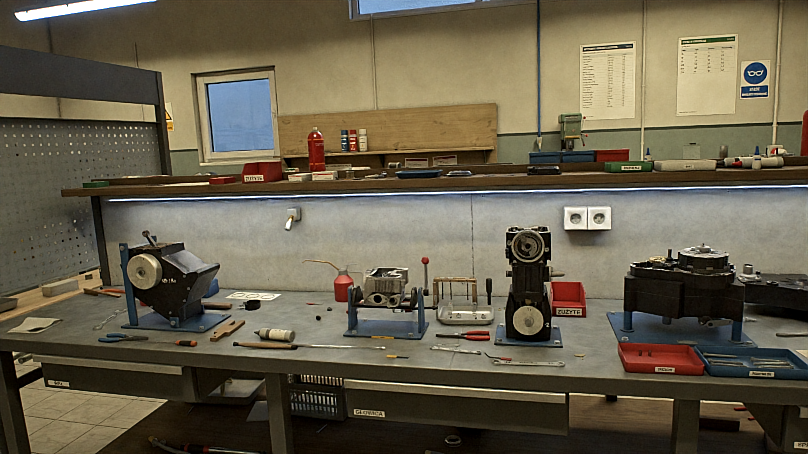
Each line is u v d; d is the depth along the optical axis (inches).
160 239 88.29
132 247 68.58
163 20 193.75
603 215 69.21
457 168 74.43
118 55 200.88
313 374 56.53
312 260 76.51
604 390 49.22
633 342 56.14
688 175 61.50
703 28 152.15
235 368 58.85
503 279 75.28
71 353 64.50
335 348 59.30
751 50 150.08
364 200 78.33
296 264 82.86
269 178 76.71
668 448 80.87
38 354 65.95
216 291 84.07
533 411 52.36
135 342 63.77
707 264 54.14
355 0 178.41
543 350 56.02
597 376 49.33
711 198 66.91
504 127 170.75
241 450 84.13
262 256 84.09
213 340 63.06
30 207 81.58
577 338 58.86
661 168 62.99
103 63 94.23
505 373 51.29
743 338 55.52
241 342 60.78
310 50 182.08
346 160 184.19
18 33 193.58
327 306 75.05
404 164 179.42
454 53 170.61
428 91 174.70
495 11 165.38
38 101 202.25
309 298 79.42
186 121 198.47
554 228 72.35
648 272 57.77
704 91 154.78
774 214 65.42
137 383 64.06
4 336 67.69
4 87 75.75
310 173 77.42
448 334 60.93
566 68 163.19
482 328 63.47
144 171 106.80
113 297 84.65
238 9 185.92
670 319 58.74
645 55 157.15
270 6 182.88
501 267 75.05
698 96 155.41
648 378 48.33
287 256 83.00
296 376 108.46
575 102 164.23
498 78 168.62
